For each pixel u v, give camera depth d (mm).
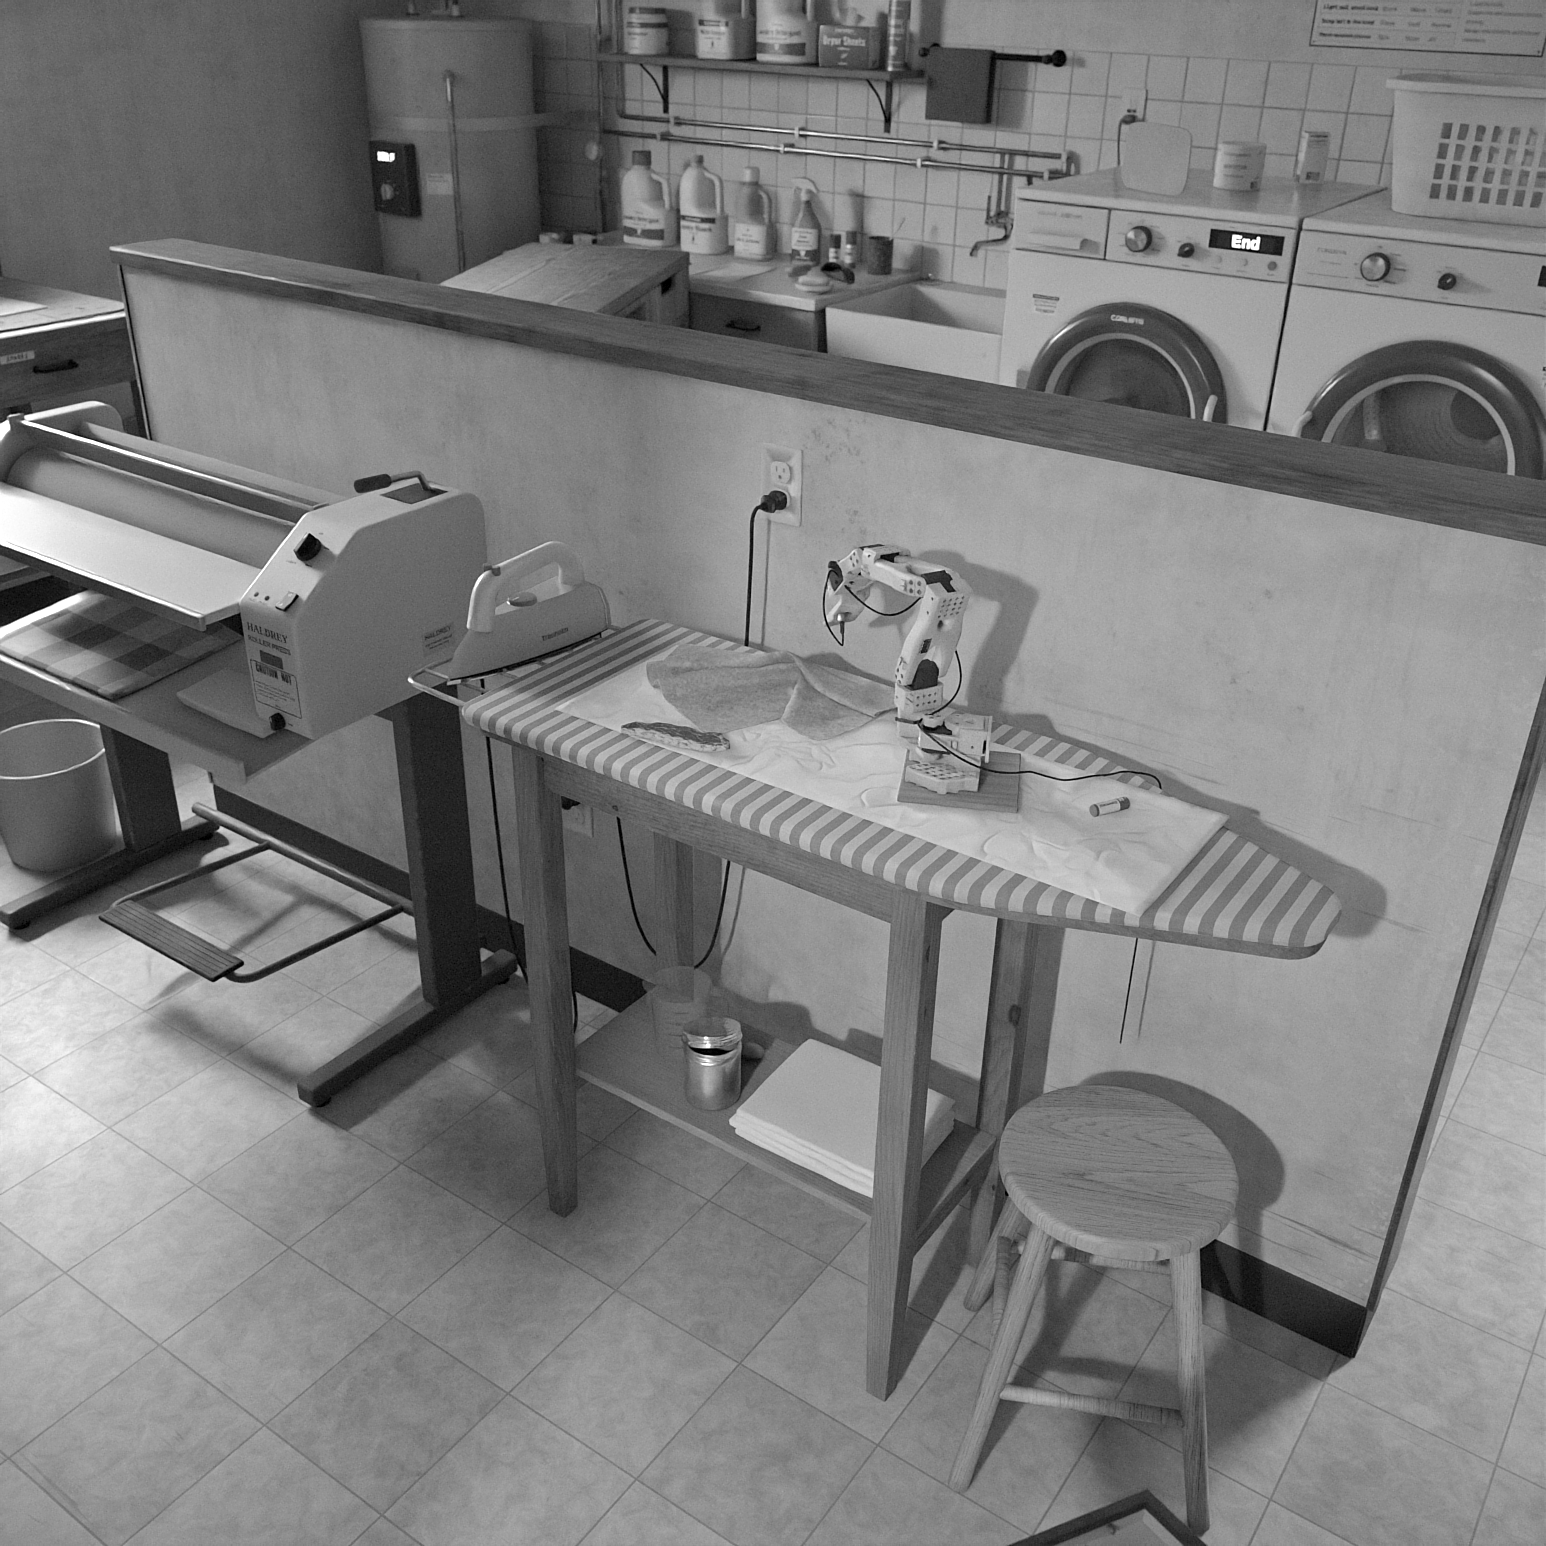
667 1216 2402
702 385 2192
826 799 1790
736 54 4656
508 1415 2069
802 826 1739
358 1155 2509
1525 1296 2292
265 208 5049
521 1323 2209
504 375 2411
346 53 5134
